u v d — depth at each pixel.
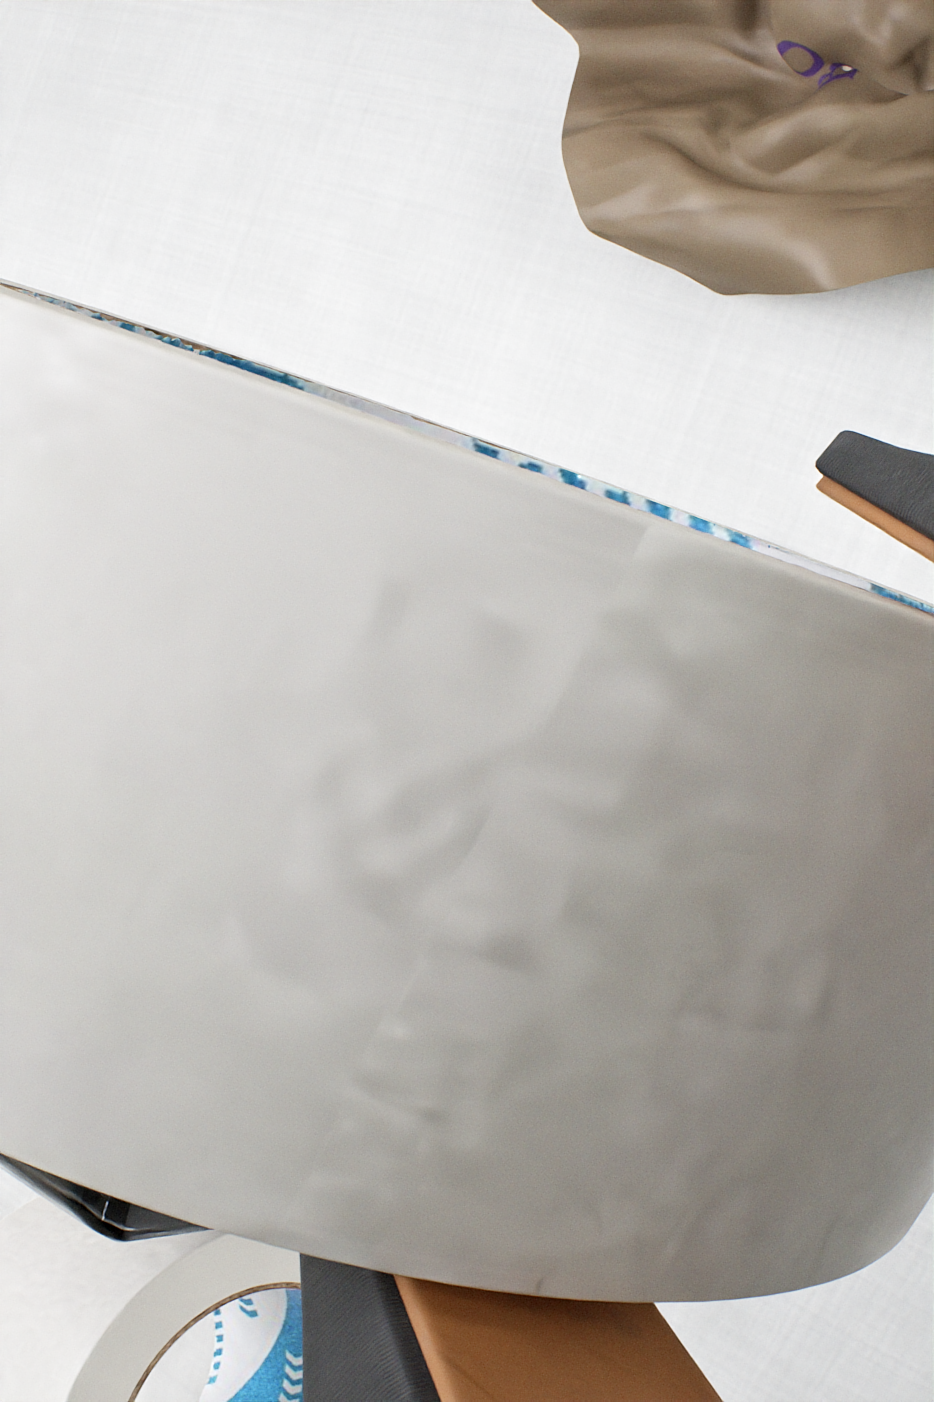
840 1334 0.380
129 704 0.099
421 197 0.440
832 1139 0.115
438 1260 0.106
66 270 0.514
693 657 0.099
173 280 0.489
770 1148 0.112
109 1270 0.386
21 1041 0.102
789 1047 0.109
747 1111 0.109
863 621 0.100
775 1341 0.389
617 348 0.409
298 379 0.184
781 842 0.103
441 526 0.096
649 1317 0.121
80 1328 0.373
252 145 0.472
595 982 0.103
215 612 0.098
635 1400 0.109
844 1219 0.121
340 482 0.096
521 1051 0.103
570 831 0.100
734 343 0.391
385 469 0.096
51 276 0.518
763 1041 0.108
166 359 0.098
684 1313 0.403
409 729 0.098
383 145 0.446
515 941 0.101
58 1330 0.375
